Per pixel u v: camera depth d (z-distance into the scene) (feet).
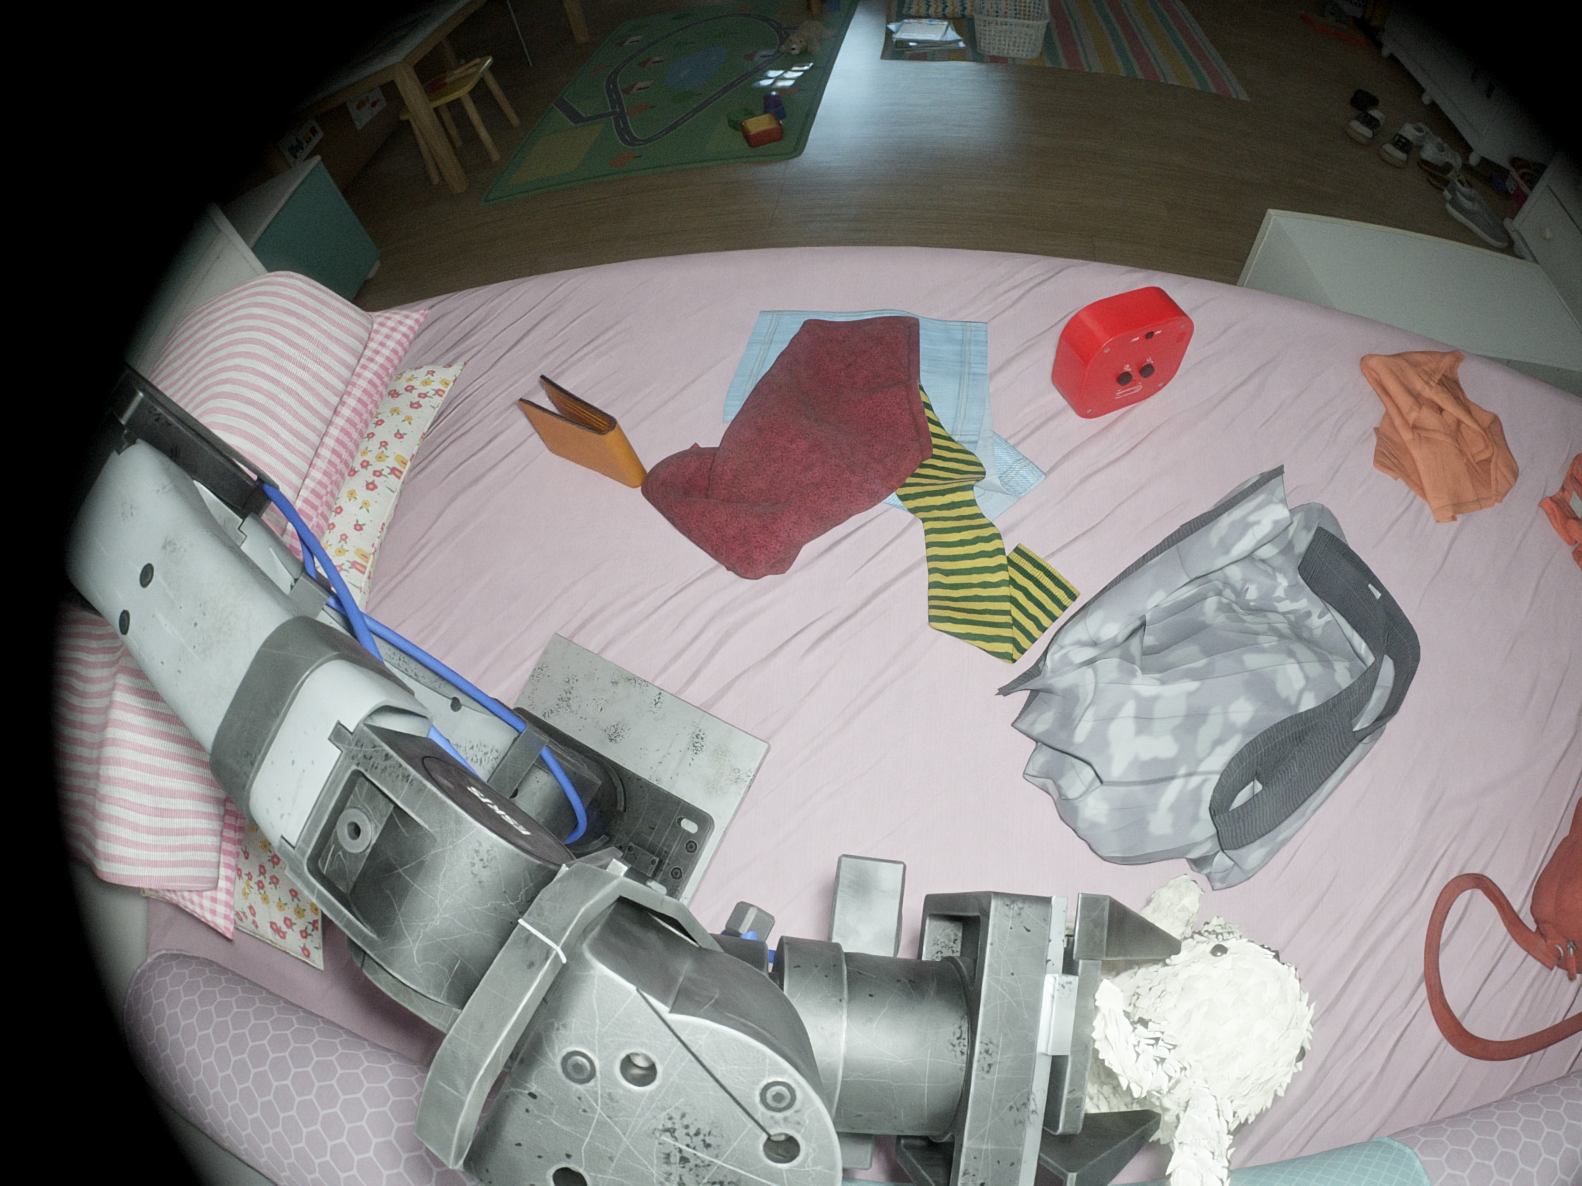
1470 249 3.167
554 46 6.245
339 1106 1.117
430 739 0.695
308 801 0.505
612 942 0.425
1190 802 1.557
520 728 1.161
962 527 1.851
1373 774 1.703
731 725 1.742
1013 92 5.300
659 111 5.343
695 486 1.901
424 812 0.531
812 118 5.163
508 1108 0.347
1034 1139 0.617
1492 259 3.163
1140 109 5.259
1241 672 1.603
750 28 5.912
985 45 5.395
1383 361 1.967
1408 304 2.956
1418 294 2.987
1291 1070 0.758
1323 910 1.613
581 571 1.895
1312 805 1.507
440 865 0.528
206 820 1.103
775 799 1.719
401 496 1.990
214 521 0.588
